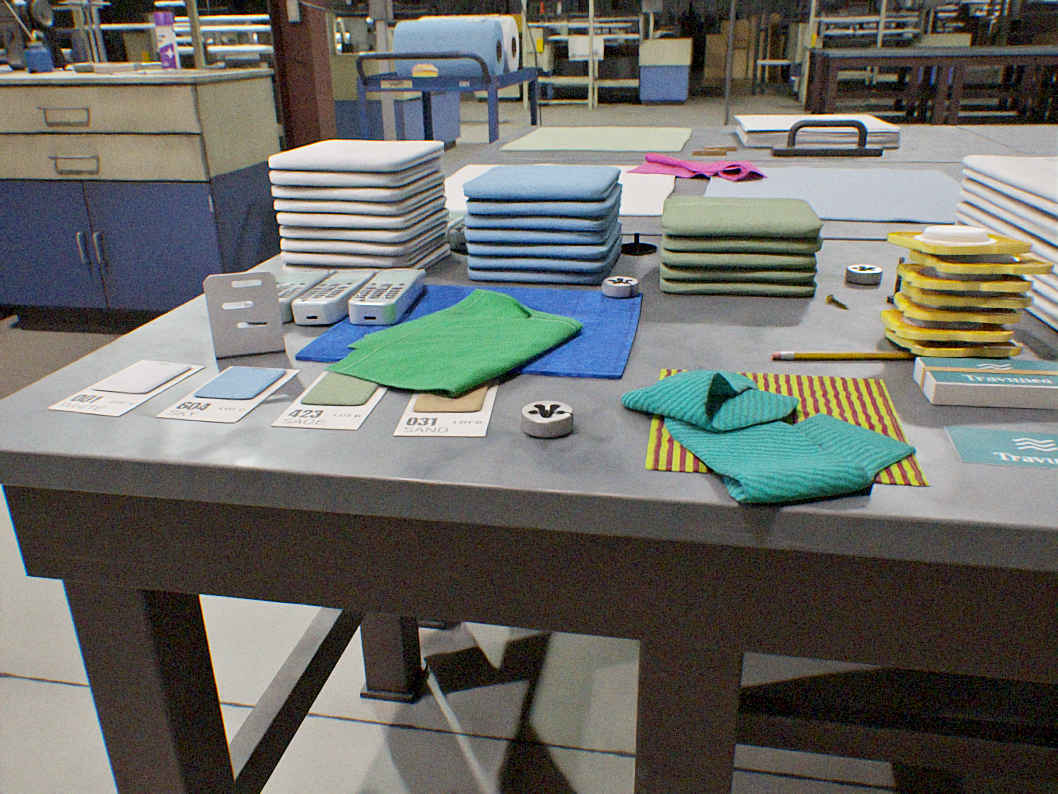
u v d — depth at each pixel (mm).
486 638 1595
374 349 763
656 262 1075
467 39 3544
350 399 677
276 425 642
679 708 657
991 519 505
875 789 1265
